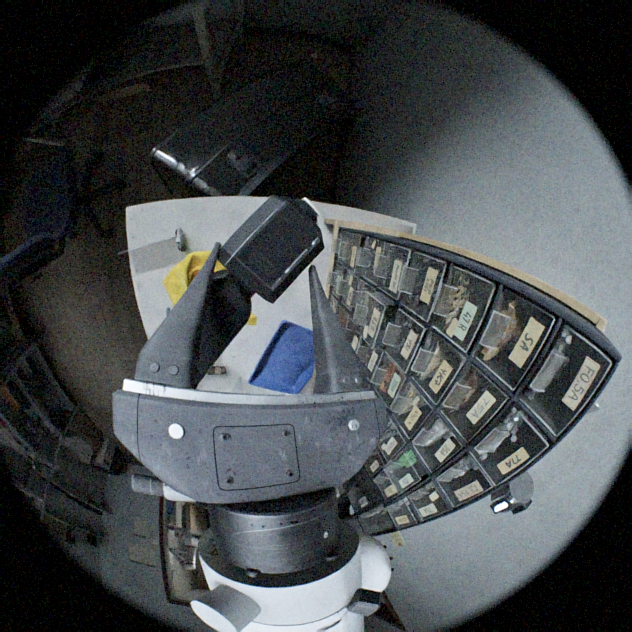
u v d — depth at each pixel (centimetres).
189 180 41.4
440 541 29.5
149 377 6.2
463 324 13.7
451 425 14.5
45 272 57.9
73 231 56.4
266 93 39.9
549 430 5.7
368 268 29.4
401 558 40.7
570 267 14.7
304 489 6.3
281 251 12.3
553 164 11.1
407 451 19.6
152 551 73.2
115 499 109.5
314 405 8.5
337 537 5.0
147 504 130.4
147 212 30.6
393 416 23.3
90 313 89.1
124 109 38.1
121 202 70.2
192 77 44.2
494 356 12.8
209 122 37.2
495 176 25.1
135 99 37.5
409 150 47.5
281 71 37.4
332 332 12.0
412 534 41.8
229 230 39.0
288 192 100.6
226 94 34.7
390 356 23.6
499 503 8.1
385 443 25.9
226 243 11.7
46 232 29.6
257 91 38.4
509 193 23.5
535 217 19.6
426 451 18.2
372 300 25.9
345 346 11.9
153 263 36.3
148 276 37.1
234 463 5.8
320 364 11.5
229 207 36.6
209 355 12.9
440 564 23.5
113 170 57.8
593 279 10.3
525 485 7.6
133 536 77.7
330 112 50.9
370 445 8.7
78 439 93.7
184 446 5.3
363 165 74.4
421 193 48.1
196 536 252.0
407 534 44.1
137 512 112.2
